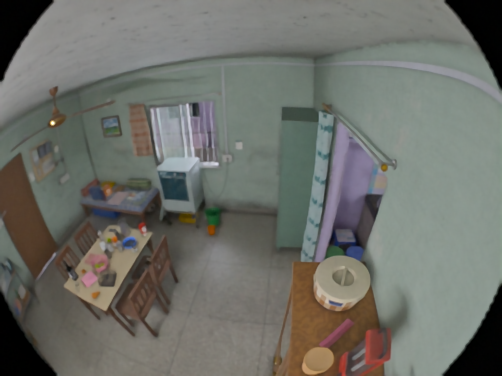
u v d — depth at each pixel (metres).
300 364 0.599
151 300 2.011
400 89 0.669
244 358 1.835
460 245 0.334
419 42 0.435
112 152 3.917
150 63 2.104
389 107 0.795
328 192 2.095
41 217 2.594
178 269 2.958
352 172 2.854
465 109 0.304
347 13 0.435
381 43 0.738
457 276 0.313
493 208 0.209
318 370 0.498
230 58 2.868
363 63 1.000
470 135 0.302
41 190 2.647
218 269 2.981
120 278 1.877
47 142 2.651
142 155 3.759
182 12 0.467
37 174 2.509
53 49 0.315
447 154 0.422
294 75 2.879
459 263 0.320
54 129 2.850
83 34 0.354
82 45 0.458
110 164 4.069
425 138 0.539
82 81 1.764
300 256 3.149
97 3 0.207
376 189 2.905
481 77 0.175
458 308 0.254
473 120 0.277
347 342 0.649
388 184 0.839
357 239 3.211
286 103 3.103
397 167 0.757
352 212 3.160
